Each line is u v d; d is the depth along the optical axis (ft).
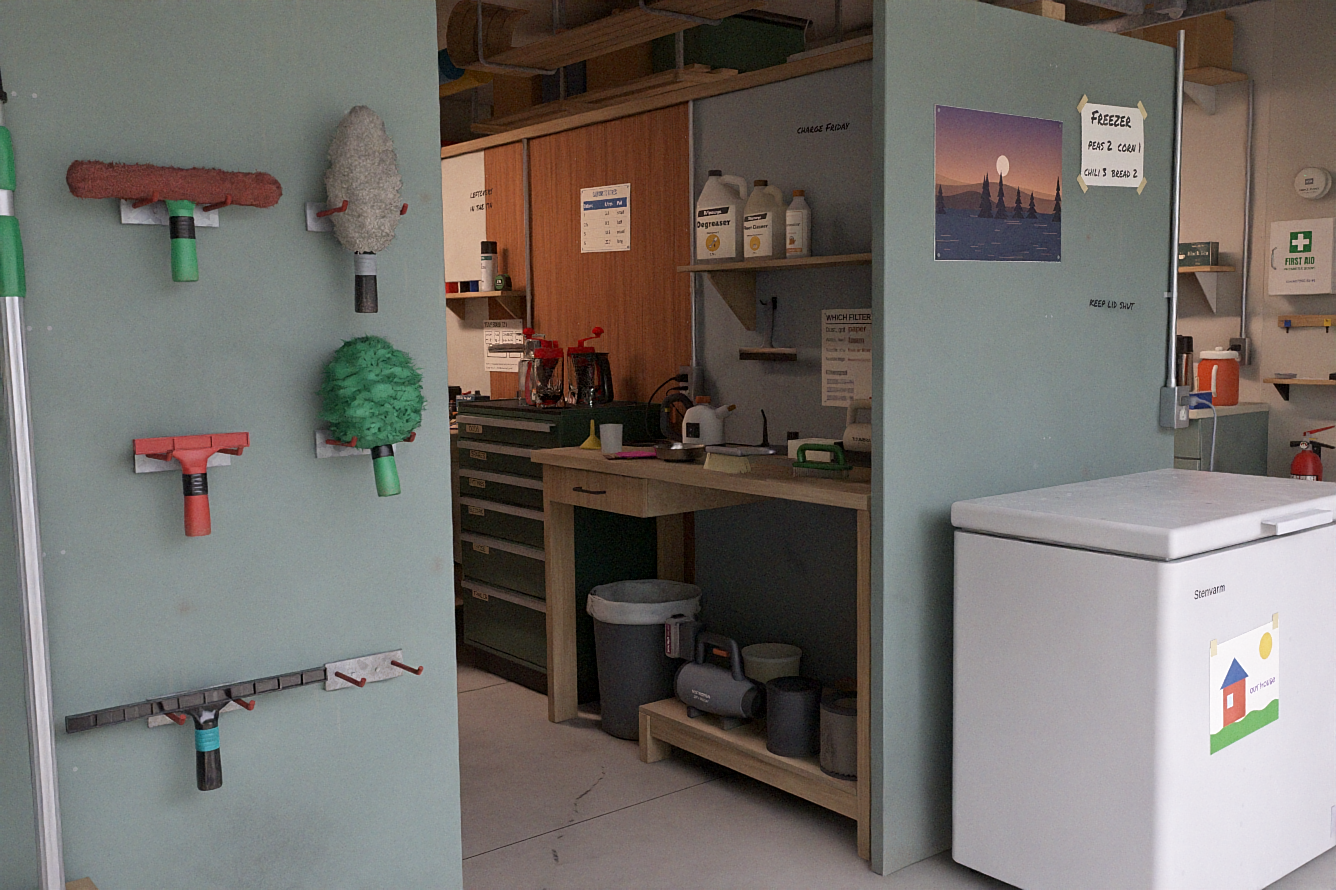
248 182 5.645
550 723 12.741
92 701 5.599
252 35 5.855
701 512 13.465
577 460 11.919
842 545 11.850
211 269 5.803
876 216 8.753
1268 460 16.192
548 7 19.359
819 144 11.727
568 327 15.219
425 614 6.621
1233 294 16.401
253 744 6.077
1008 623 8.549
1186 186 16.802
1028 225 9.716
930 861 9.394
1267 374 16.126
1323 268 15.190
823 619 12.119
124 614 5.660
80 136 5.419
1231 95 16.250
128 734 5.706
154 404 5.682
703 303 13.199
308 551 6.188
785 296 12.222
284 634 6.139
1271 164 15.910
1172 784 7.757
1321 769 9.065
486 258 16.081
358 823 6.456
